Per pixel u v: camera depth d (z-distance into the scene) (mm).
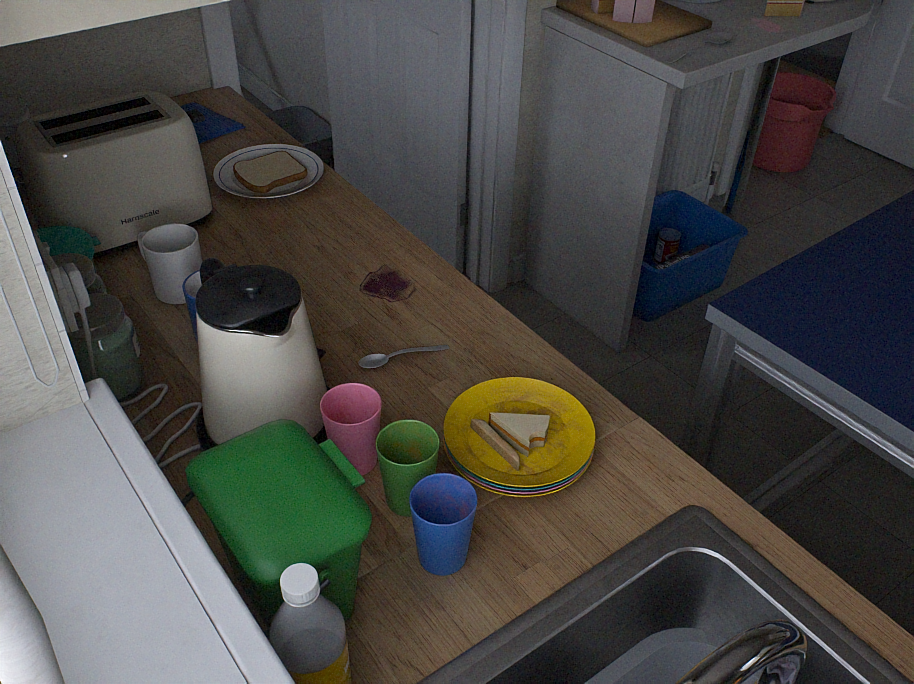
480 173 2653
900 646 918
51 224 1360
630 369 2619
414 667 888
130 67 1804
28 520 755
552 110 2500
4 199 716
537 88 2534
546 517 1038
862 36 3597
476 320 1320
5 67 1663
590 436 1093
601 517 1039
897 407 1196
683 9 2396
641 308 2771
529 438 1071
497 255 2806
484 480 1041
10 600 248
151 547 736
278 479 851
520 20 2337
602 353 2673
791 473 2028
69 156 1303
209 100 1876
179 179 1423
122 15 753
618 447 1127
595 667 1027
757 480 2295
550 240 2738
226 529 813
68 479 791
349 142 3184
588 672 1022
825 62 4445
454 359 1251
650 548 1004
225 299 980
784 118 3396
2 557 243
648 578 995
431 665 890
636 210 2372
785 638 535
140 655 661
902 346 1296
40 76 1709
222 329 959
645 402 2512
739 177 2925
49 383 833
